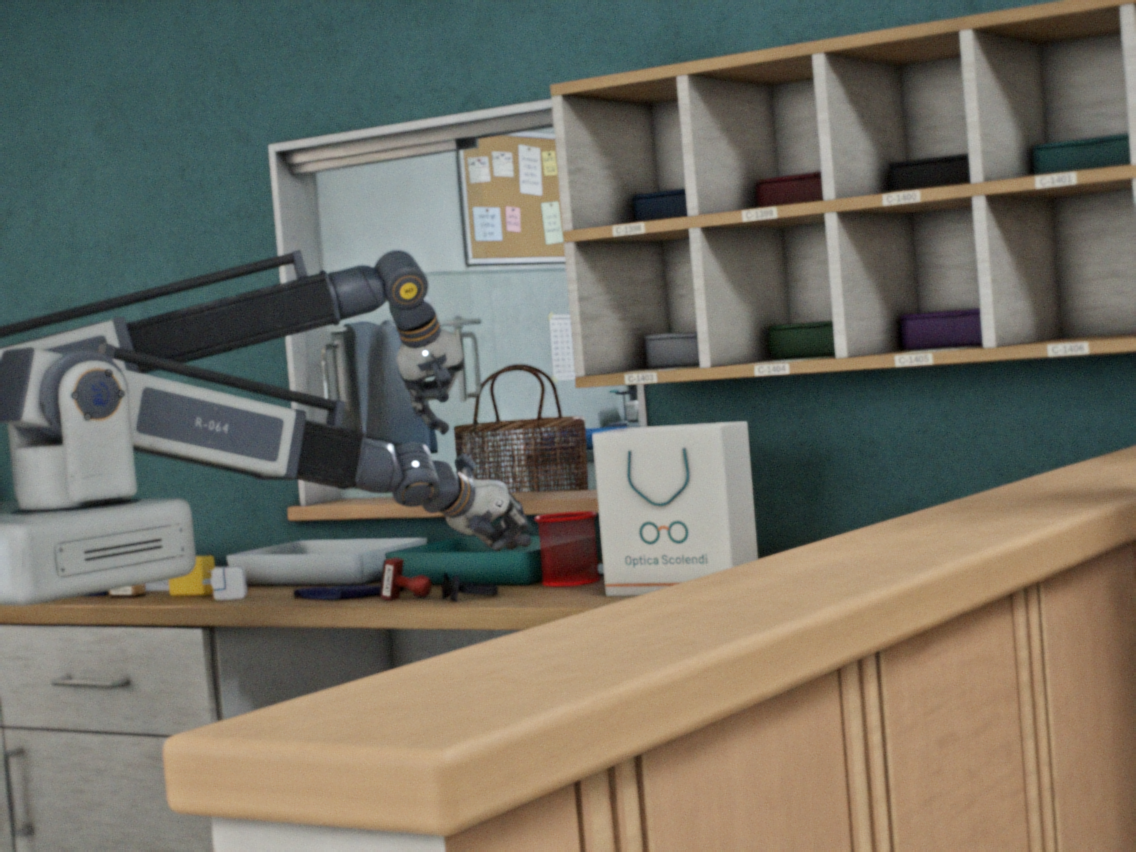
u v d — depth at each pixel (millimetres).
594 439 2693
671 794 758
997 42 2523
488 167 6117
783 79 2813
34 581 2148
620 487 2680
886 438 2839
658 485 2652
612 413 6682
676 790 762
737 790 802
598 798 715
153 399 2369
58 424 2274
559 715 677
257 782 663
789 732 842
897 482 2836
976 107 2456
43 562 2158
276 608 2888
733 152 2770
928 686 968
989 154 2481
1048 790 1100
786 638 818
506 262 6171
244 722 700
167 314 2615
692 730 755
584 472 3487
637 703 717
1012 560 1037
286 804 656
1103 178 2376
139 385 2360
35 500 2295
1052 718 1111
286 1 3361
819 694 868
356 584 3072
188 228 3523
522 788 655
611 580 2698
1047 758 1101
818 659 841
